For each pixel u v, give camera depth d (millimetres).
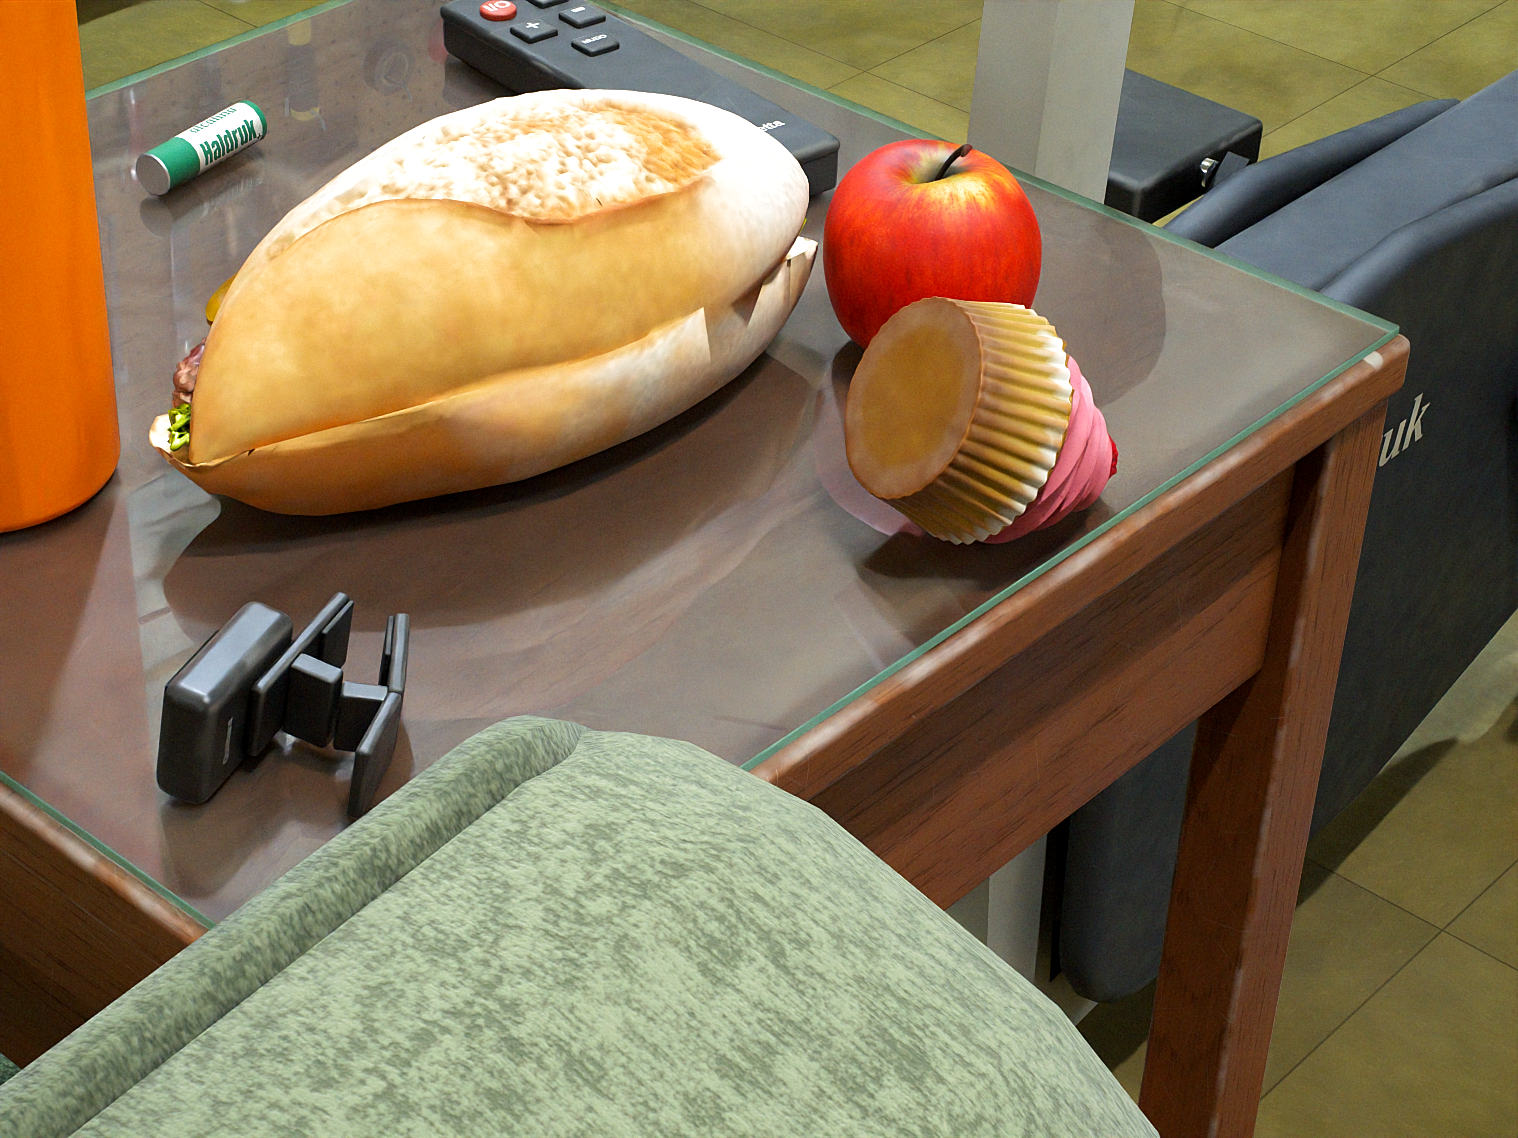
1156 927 1359
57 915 735
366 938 255
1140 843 1306
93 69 2364
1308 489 919
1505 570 1520
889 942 271
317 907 255
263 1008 247
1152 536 829
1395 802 1646
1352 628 1394
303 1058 243
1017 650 794
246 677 688
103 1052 238
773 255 835
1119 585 857
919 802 817
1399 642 1447
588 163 796
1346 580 957
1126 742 905
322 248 768
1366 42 2500
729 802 279
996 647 784
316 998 249
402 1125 238
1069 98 1076
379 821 264
